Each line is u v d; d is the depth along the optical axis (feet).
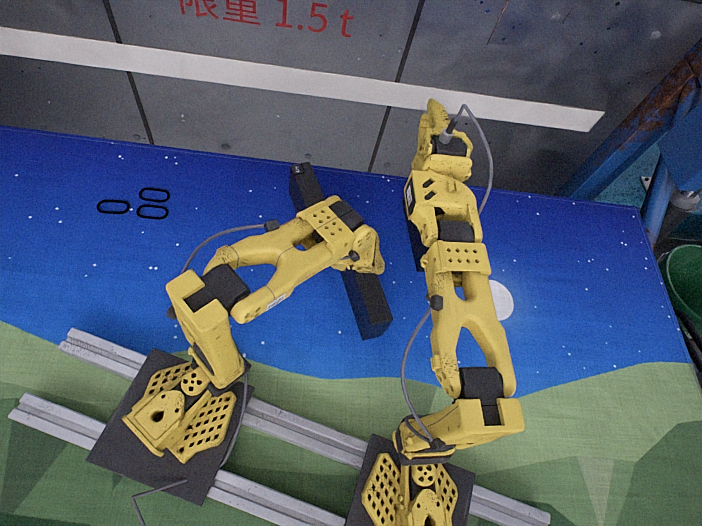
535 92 3.036
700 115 2.646
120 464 1.590
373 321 1.903
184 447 1.605
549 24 2.601
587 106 3.147
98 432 1.644
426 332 2.168
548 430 2.040
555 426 2.054
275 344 2.013
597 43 2.711
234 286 1.135
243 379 1.917
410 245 2.394
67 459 1.671
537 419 2.055
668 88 2.890
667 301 2.511
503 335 1.200
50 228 2.092
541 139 3.434
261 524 1.678
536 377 2.154
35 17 2.549
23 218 2.093
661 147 2.909
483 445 1.957
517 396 2.092
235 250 1.201
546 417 2.067
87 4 2.483
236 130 3.336
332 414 1.911
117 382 1.826
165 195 2.282
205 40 2.681
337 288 2.199
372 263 1.653
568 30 2.634
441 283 1.244
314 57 2.788
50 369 1.806
